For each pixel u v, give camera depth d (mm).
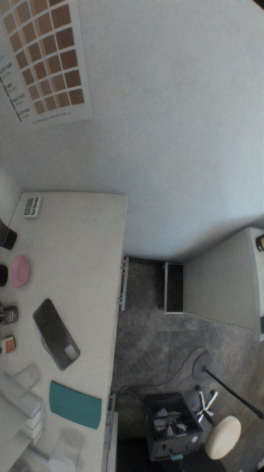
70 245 297
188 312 784
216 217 386
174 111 151
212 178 250
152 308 1025
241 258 384
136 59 95
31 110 143
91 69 107
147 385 775
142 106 155
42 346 209
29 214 309
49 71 96
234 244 436
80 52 83
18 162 256
